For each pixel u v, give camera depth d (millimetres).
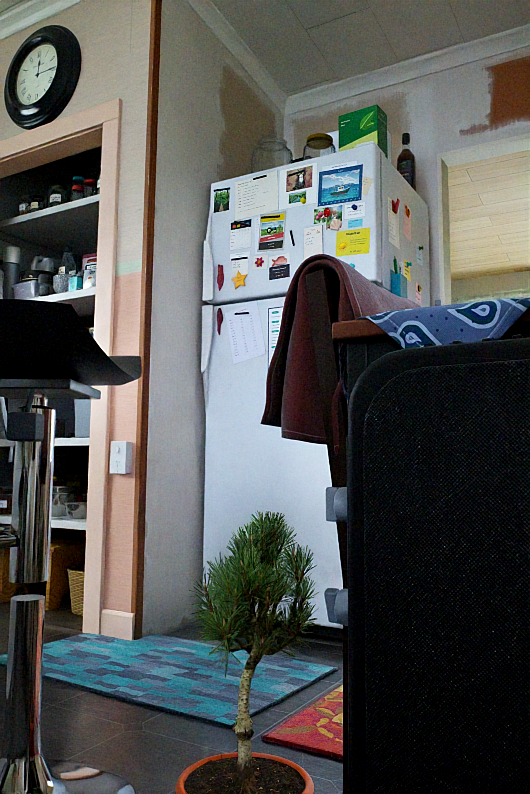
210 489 2546
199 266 2680
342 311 922
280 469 2401
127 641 2217
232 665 1957
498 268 4802
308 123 3303
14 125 2859
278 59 3057
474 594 417
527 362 416
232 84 2965
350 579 468
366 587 454
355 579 465
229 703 1640
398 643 439
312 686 1795
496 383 424
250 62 3052
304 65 3085
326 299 932
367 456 463
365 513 460
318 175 2445
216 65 2859
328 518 514
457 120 2914
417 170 2985
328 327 926
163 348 2457
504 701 402
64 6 2754
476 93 2882
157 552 2372
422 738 424
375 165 2342
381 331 656
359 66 3065
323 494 2306
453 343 457
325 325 929
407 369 461
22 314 973
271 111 3271
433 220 2924
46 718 1541
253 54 3029
